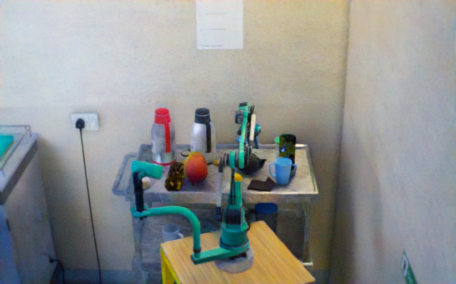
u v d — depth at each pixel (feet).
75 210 10.519
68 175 10.226
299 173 8.930
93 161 10.105
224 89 9.535
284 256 7.605
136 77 9.470
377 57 7.286
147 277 11.091
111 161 10.099
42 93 9.599
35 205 9.519
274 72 9.403
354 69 8.720
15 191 8.597
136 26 9.122
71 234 10.736
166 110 8.980
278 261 7.512
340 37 9.144
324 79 9.436
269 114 9.702
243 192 8.307
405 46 6.048
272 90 9.529
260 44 9.217
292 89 9.517
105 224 10.629
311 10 8.976
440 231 5.007
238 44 9.218
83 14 9.046
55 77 9.482
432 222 5.229
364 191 8.110
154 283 10.409
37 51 9.300
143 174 6.549
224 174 8.934
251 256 7.367
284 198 8.312
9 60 9.364
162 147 9.066
